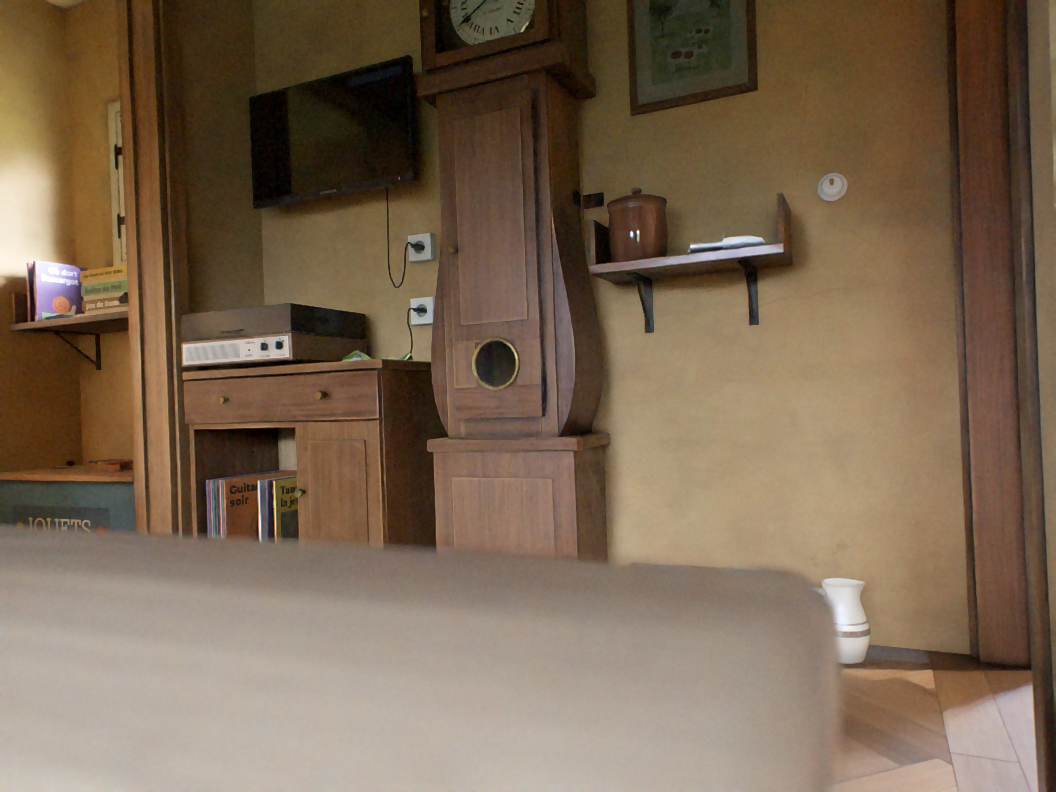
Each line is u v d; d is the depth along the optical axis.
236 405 2.212
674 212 2.063
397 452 2.070
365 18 2.488
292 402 2.123
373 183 2.328
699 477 2.042
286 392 2.132
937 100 1.797
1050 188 0.890
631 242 1.927
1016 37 0.993
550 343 1.954
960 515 1.785
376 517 2.006
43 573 0.160
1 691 0.092
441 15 2.179
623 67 2.119
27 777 0.071
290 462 2.614
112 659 0.102
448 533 2.078
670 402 2.073
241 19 2.640
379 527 2.003
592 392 2.067
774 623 0.107
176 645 0.107
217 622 0.118
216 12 2.539
